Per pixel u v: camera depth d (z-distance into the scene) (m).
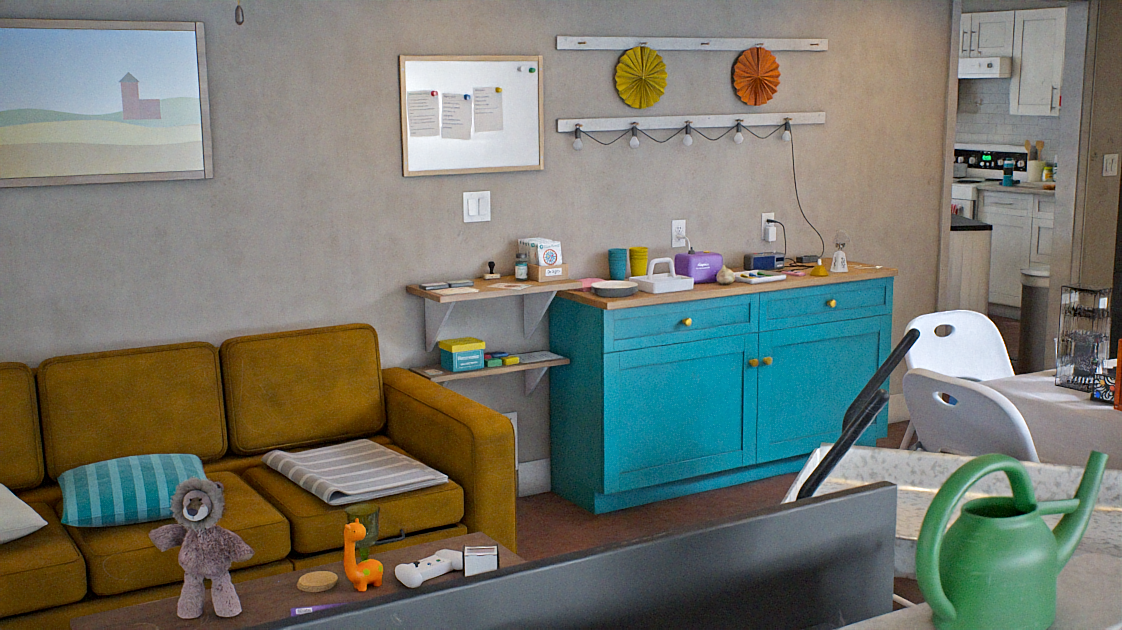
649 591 1.562
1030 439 3.448
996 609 1.374
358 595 3.062
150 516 3.562
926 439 3.841
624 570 1.537
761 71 5.434
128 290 4.244
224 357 4.182
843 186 5.827
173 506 2.893
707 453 5.115
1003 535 1.377
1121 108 6.759
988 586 1.370
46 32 3.974
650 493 5.074
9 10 3.929
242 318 4.461
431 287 4.649
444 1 4.667
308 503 3.772
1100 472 1.485
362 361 4.406
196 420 4.107
